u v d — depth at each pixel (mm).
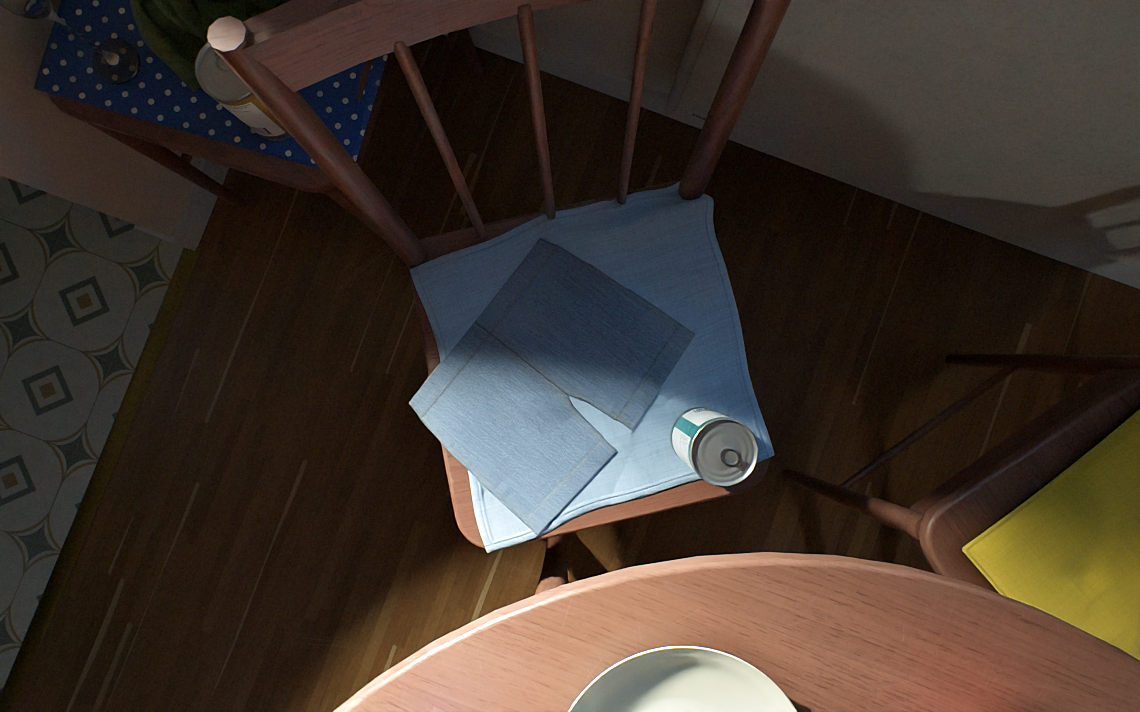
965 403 994
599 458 736
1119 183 792
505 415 738
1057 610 704
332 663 1182
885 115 826
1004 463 746
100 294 1209
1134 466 710
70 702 1179
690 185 709
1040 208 911
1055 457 740
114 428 1196
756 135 1006
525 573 1189
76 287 1209
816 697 445
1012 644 446
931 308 1209
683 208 735
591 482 738
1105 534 708
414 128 1222
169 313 1204
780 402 1202
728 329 745
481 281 747
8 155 804
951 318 1208
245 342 1205
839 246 1213
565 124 1222
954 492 752
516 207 1216
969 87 717
